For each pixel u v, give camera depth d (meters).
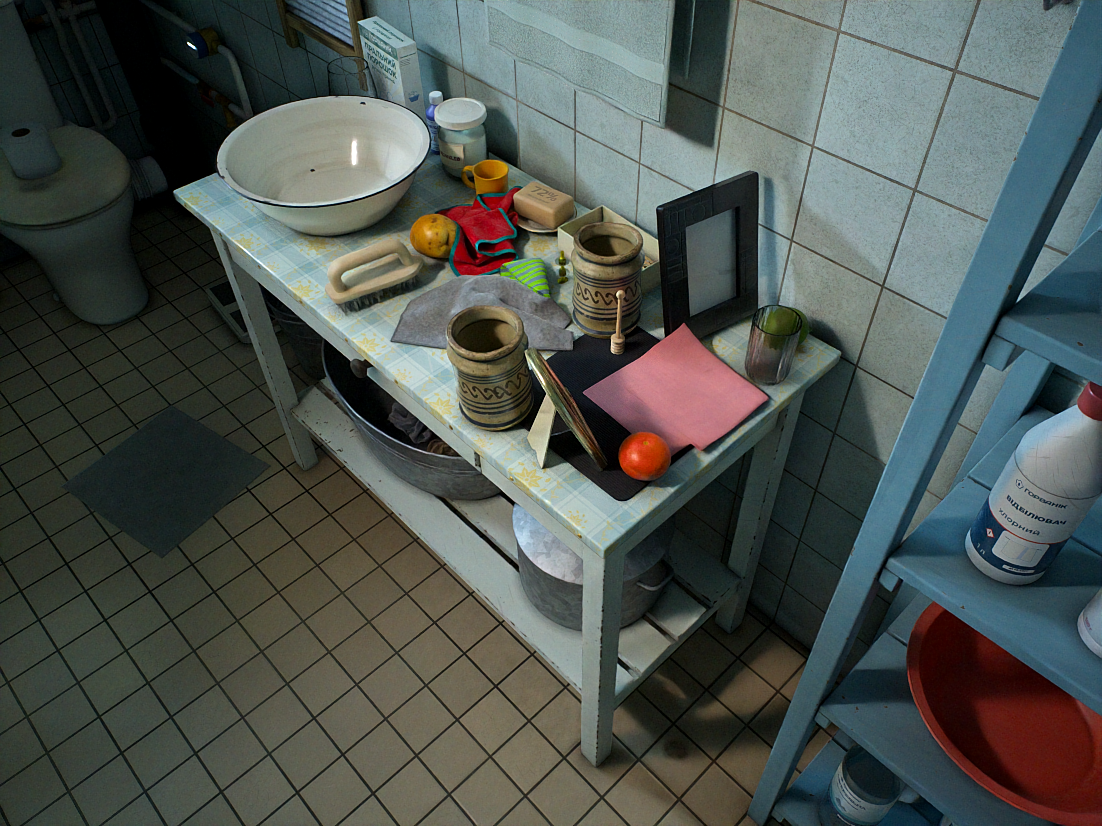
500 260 1.442
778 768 1.399
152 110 2.646
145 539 2.030
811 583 1.681
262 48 2.227
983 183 1.019
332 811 1.610
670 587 1.671
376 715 1.731
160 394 2.354
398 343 1.314
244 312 1.801
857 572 0.992
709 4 1.167
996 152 0.989
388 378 1.385
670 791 1.622
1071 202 0.959
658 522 1.237
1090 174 0.930
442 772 1.653
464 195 1.583
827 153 1.151
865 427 1.358
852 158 1.127
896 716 1.197
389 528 2.038
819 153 1.160
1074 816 1.019
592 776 1.642
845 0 1.027
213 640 1.851
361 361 1.383
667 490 1.114
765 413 1.203
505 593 1.668
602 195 1.534
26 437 2.256
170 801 1.629
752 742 1.681
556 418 1.199
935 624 1.200
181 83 2.785
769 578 1.779
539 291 1.353
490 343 1.189
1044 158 0.607
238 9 2.211
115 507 2.096
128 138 2.824
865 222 1.163
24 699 1.772
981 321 0.708
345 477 2.146
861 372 1.305
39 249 2.249
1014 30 0.912
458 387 1.156
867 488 1.427
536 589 1.579
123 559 1.995
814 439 1.459
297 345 2.265
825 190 1.183
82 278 2.399
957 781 1.138
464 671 1.790
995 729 1.181
